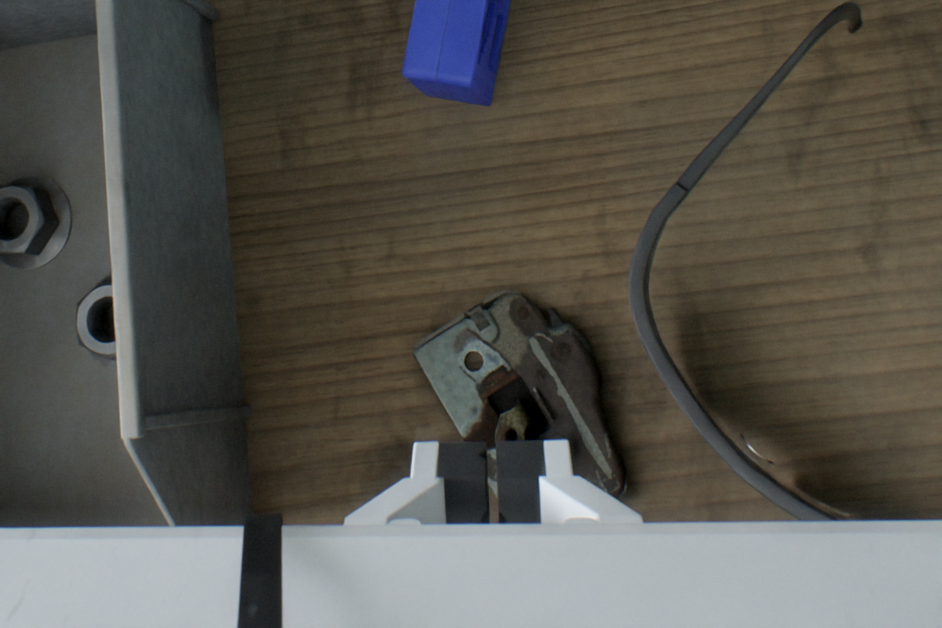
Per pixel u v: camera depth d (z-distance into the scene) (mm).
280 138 630
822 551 216
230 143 636
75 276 635
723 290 566
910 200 556
